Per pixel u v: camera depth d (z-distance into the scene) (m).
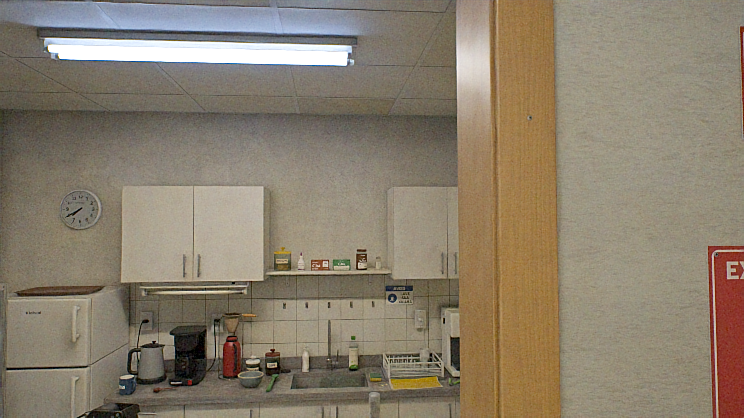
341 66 2.500
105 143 3.425
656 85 0.626
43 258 3.365
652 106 0.624
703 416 0.614
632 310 0.612
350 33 2.075
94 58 2.112
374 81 2.759
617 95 0.621
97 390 2.897
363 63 2.456
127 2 1.780
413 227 3.231
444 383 3.121
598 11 0.623
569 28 0.619
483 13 0.632
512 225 0.592
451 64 2.476
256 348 3.449
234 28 2.019
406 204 3.233
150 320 3.365
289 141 3.527
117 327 3.177
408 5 1.815
